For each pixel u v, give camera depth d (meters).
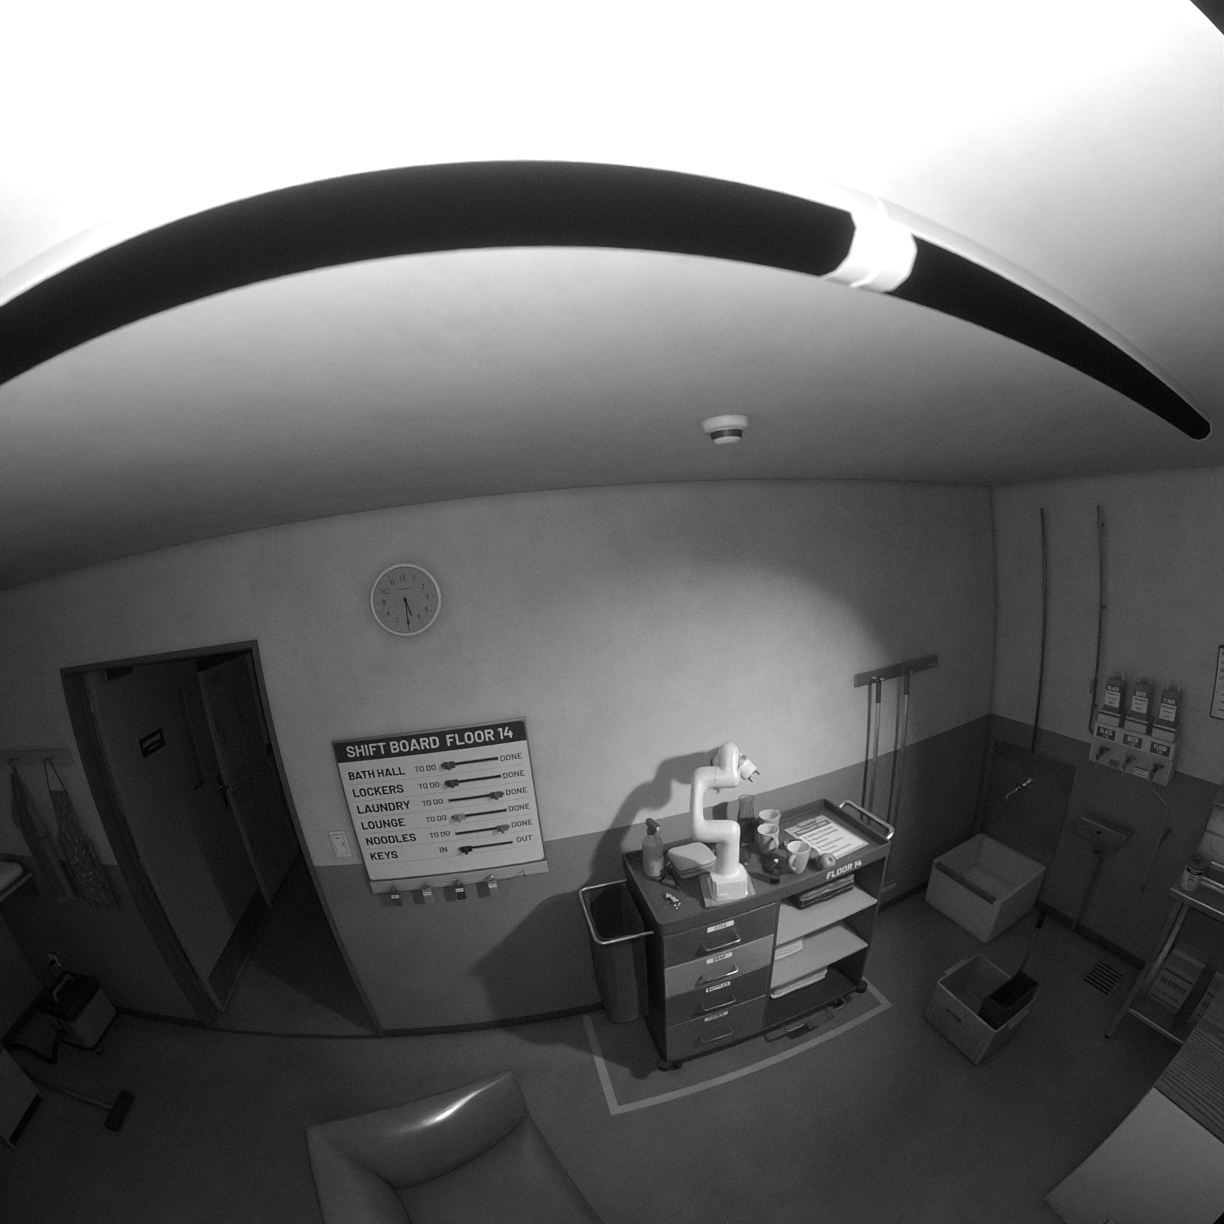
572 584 1.842
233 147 0.152
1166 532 1.218
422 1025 1.922
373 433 0.788
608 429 0.987
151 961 1.611
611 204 0.228
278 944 2.523
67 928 1.482
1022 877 2.043
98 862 1.470
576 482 1.674
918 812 2.360
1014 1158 0.672
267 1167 0.994
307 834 1.737
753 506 1.951
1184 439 0.694
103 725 1.625
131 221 0.158
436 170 0.198
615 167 0.216
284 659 1.661
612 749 1.941
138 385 0.375
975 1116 0.949
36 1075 0.845
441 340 0.487
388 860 1.792
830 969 1.913
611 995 1.579
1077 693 1.799
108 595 1.471
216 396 0.476
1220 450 0.685
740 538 1.953
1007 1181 0.596
